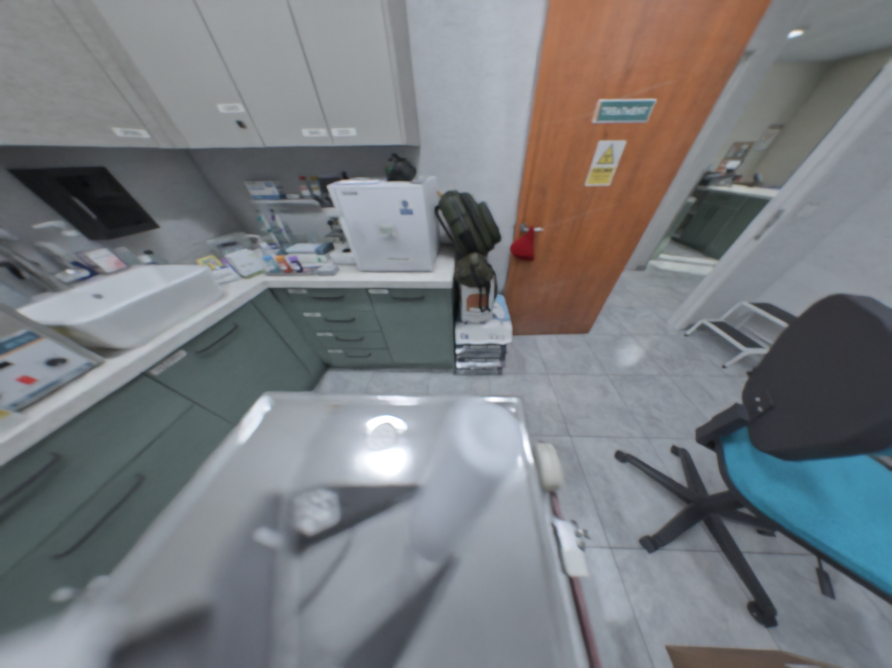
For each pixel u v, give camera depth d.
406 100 0.920
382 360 1.599
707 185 3.583
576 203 1.290
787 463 0.655
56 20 0.681
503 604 0.262
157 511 0.762
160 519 0.320
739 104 2.006
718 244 3.415
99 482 0.640
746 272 1.685
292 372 1.349
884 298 1.281
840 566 0.539
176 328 0.818
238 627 0.092
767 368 0.681
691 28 0.868
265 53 0.774
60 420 0.568
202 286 0.896
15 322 0.543
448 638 0.245
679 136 1.095
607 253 1.513
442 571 0.158
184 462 0.834
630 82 0.963
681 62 0.928
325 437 0.421
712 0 0.825
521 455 0.115
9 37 0.612
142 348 0.734
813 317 0.593
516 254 1.411
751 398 0.696
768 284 1.751
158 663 0.077
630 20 0.850
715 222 3.444
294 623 0.254
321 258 1.271
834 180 1.274
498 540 0.306
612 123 1.054
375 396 0.479
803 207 1.371
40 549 0.552
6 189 0.763
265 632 0.095
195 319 0.863
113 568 0.667
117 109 0.801
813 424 0.484
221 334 0.956
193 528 0.319
